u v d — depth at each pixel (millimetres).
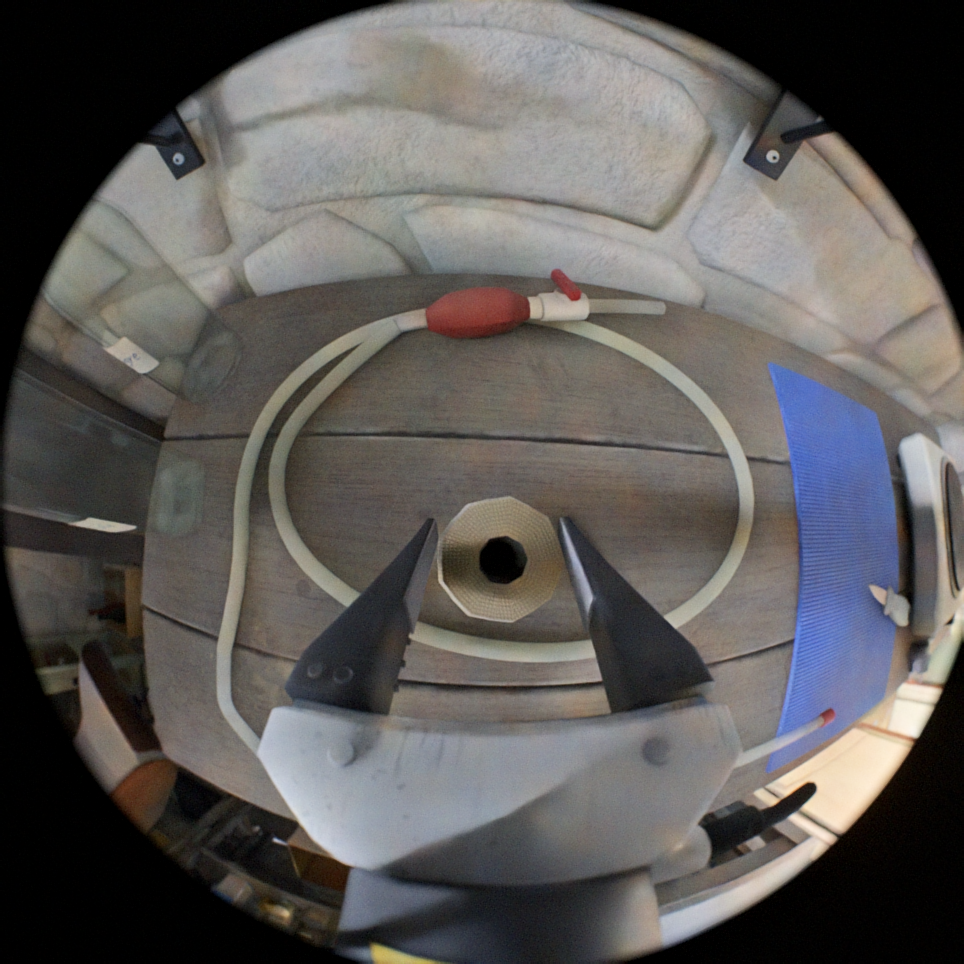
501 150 124
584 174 135
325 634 75
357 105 84
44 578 398
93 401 278
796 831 141
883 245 79
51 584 431
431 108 94
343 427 189
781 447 197
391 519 177
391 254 208
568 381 199
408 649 161
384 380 196
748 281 189
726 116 69
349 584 168
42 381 153
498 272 227
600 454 189
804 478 187
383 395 194
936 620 106
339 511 177
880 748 409
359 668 66
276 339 204
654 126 91
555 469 186
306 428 188
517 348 204
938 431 251
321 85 65
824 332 210
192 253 151
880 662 147
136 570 803
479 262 217
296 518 175
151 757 287
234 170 100
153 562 161
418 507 179
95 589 678
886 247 78
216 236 146
